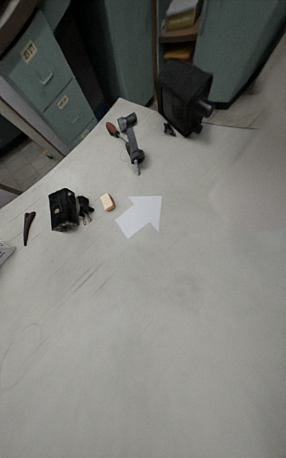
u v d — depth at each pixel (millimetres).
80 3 1141
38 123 1391
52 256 272
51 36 883
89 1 1072
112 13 1007
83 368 183
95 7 1056
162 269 190
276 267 155
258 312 147
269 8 836
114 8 1006
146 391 156
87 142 394
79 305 213
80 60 1375
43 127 1424
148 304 180
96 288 214
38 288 253
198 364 149
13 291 268
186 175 237
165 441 146
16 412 195
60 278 245
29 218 331
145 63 1265
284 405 133
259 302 149
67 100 1020
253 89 1112
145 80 1334
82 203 279
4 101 1233
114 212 262
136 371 163
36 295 248
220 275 165
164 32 1196
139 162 282
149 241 213
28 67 875
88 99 1533
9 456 185
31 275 270
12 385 207
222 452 136
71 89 1008
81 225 279
